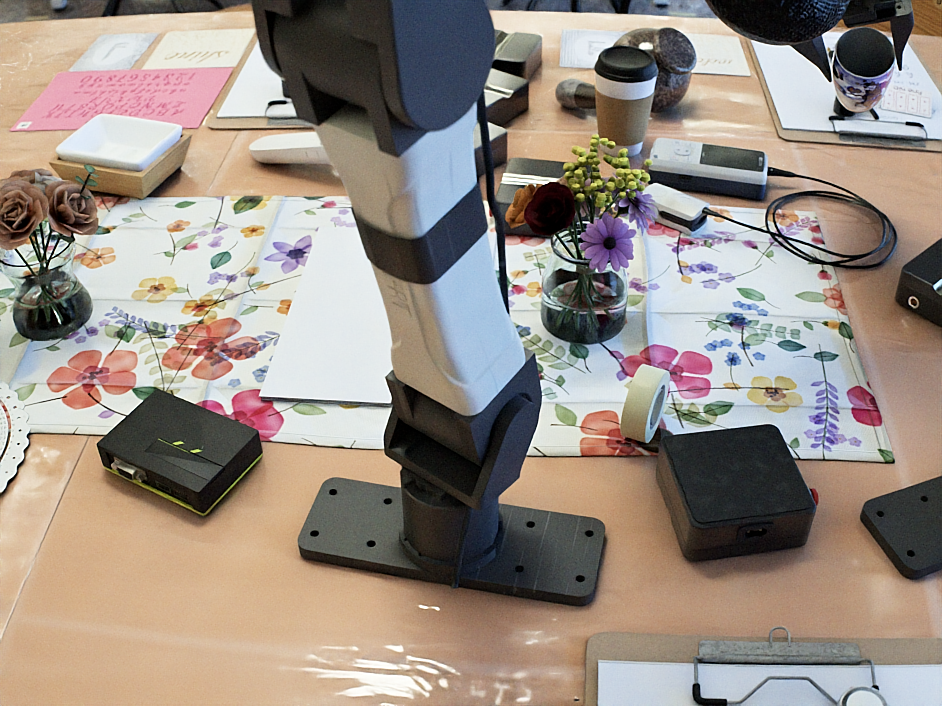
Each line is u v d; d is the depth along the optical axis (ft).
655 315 3.062
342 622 2.255
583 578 2.304
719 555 2.357
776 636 2.199
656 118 4.019
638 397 2.551
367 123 1.636
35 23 5.006
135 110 4.154
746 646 2.167
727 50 4.514
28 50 4.732
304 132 3.964
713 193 3.590
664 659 2.153
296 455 2.649
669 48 3.872
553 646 2.200
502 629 2.237
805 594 2.283
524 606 2.283
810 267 3.238
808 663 2.115
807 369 2.867
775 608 2.257
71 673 2.137
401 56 1.421
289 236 3.406
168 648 2.196
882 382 2.826
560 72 4.341
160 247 3.375
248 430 2.586
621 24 4.749
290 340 2.963
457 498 2.191
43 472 2.602
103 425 2.728
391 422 2.264
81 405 2.789
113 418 2.749
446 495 2.215
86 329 3.050
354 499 2.485
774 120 3.992
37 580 2.332
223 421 2.612
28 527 2.458
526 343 2.971
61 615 2.256
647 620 2.246
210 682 2.131
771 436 2.500
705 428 2.694
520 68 4.168
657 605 2.276
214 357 2.942
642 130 3.713
